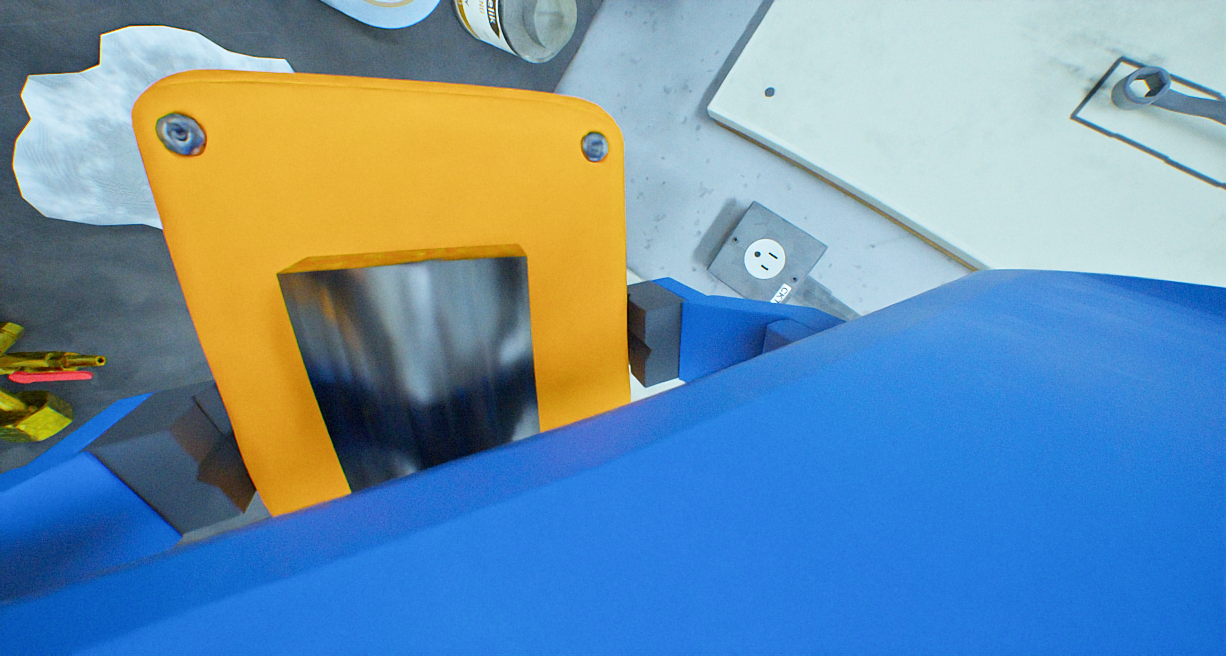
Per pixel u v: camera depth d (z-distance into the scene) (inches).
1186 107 7.27
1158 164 8.01
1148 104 7.73
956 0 9.53
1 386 6.79
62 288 7.35
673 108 15.27
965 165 9.95
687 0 14.48
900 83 10.44
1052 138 8.95
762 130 12.45
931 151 10.30
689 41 14.65
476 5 9.90
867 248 12.66
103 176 6.32
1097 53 8.30
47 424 7.48
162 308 9.28
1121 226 8.47
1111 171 8.45
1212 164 7.55
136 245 8.07
